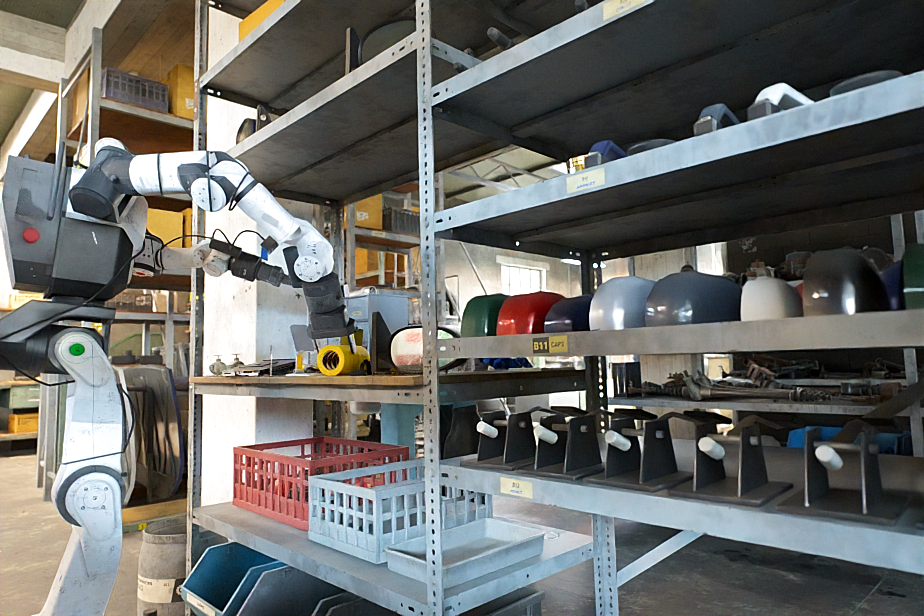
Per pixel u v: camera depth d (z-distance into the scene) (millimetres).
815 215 1251
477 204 1121
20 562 2988
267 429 2305
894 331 655
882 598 2288
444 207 12852
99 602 1445
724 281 912
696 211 1243
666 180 1021
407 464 1846
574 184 966
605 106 1298
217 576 1949
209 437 2563
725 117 878
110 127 4485
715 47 1091
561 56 1112
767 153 898
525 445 1154
